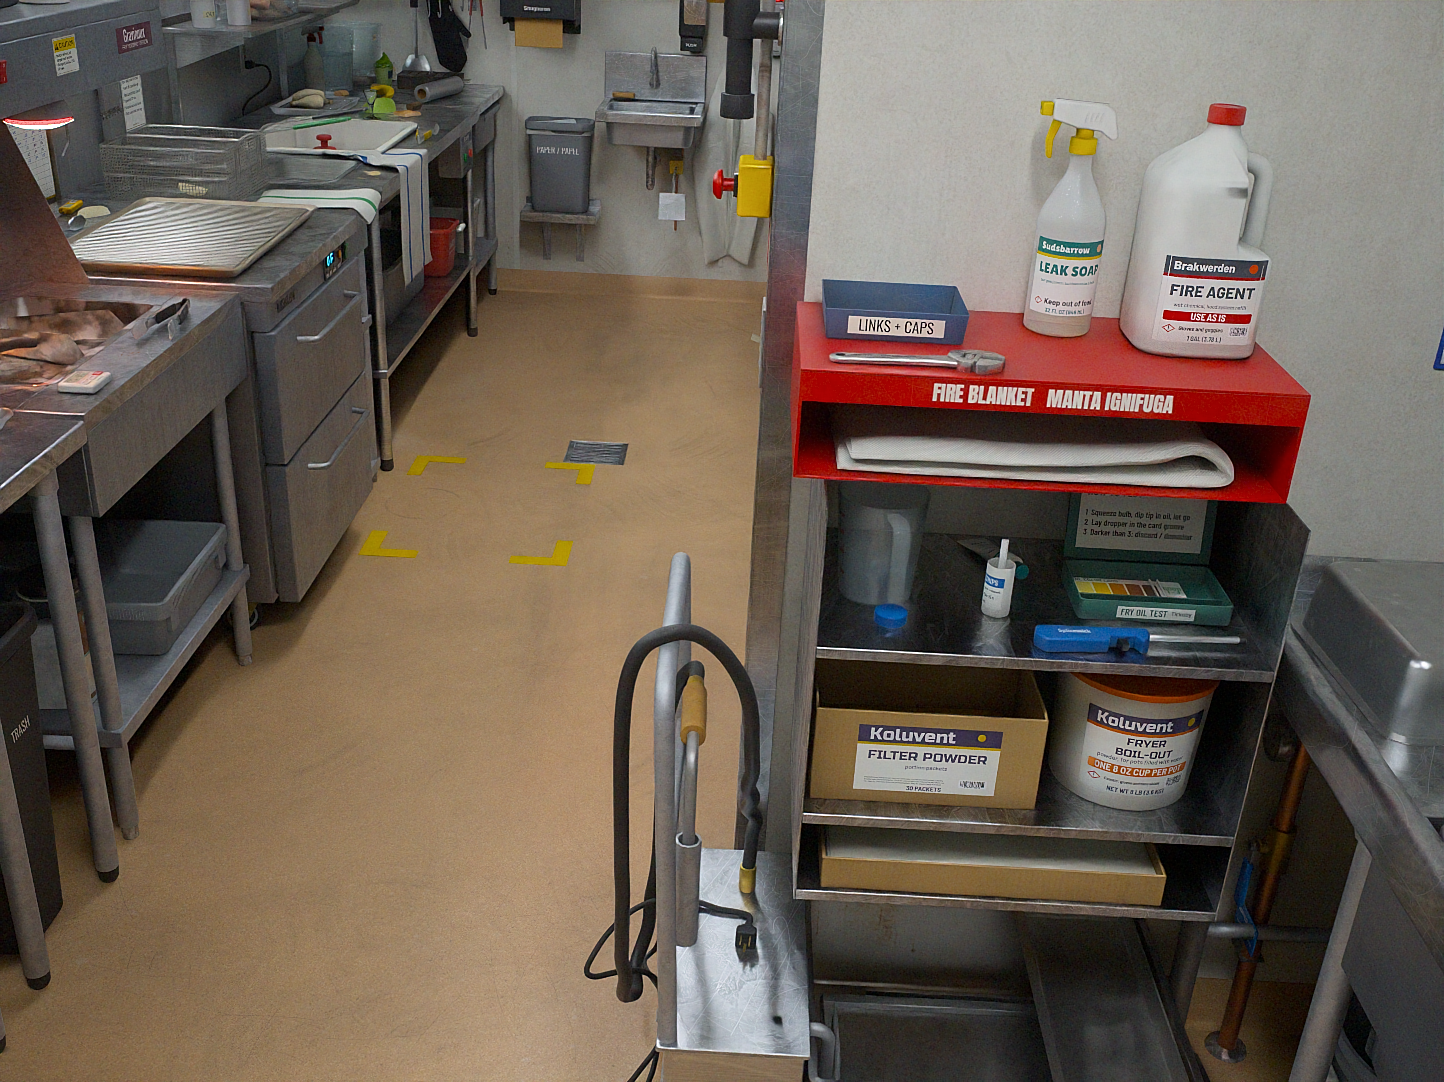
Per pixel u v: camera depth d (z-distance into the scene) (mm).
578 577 3865
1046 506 2043
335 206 3796
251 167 3876
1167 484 1731
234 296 3015
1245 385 1679
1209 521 1916
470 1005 2405
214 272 3087
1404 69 1776
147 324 2760
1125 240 1877
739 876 2138
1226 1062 2363
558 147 5978
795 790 1998
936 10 1764
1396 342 1924
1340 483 2014
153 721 3140
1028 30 1770
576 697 3308
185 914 2578
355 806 2892
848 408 1916
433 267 5303
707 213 6173
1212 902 1912
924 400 1676
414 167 4416
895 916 2272
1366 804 1527
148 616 2839
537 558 3957
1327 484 2015
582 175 6031
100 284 3065
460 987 2442
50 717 2683
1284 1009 2422
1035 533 2062
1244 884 2235
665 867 1735
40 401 2398
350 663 3402
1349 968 1635
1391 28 1756
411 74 5785
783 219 1878
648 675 3413
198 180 3707
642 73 5968
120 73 2641
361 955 2502
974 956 2302
